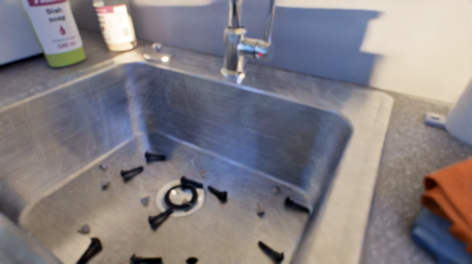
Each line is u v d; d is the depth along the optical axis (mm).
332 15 419
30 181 444
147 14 623
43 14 460
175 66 515
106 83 518
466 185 209
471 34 346
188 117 547
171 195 464
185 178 482
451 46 363
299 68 496
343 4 403
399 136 326
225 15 518
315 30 445
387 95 406
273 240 395
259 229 411
